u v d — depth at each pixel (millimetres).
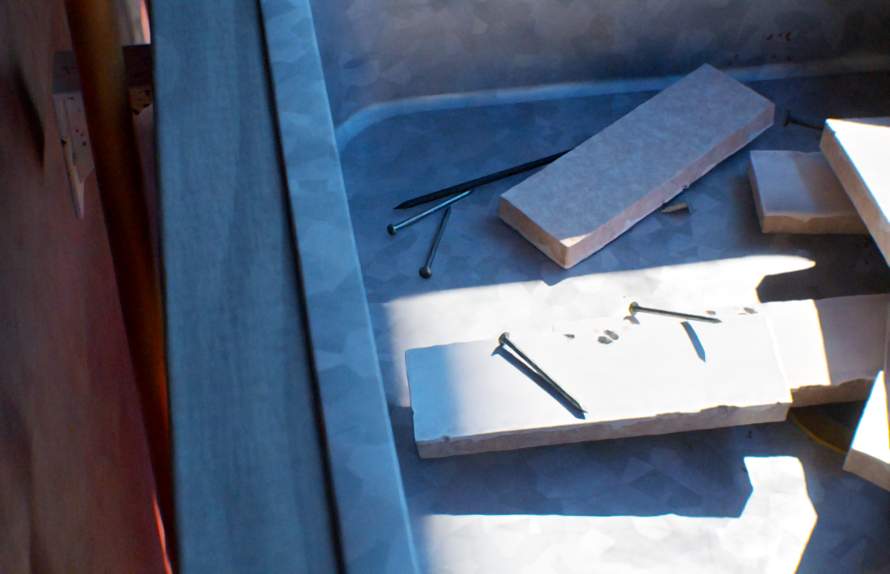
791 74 803
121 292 525
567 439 595
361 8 740
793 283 684
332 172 427
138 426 1023
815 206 702
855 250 701
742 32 787
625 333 615
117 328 1005
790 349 621
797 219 702
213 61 472
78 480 663
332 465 348
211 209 420
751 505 591
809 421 621
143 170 1403
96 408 806
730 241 705
